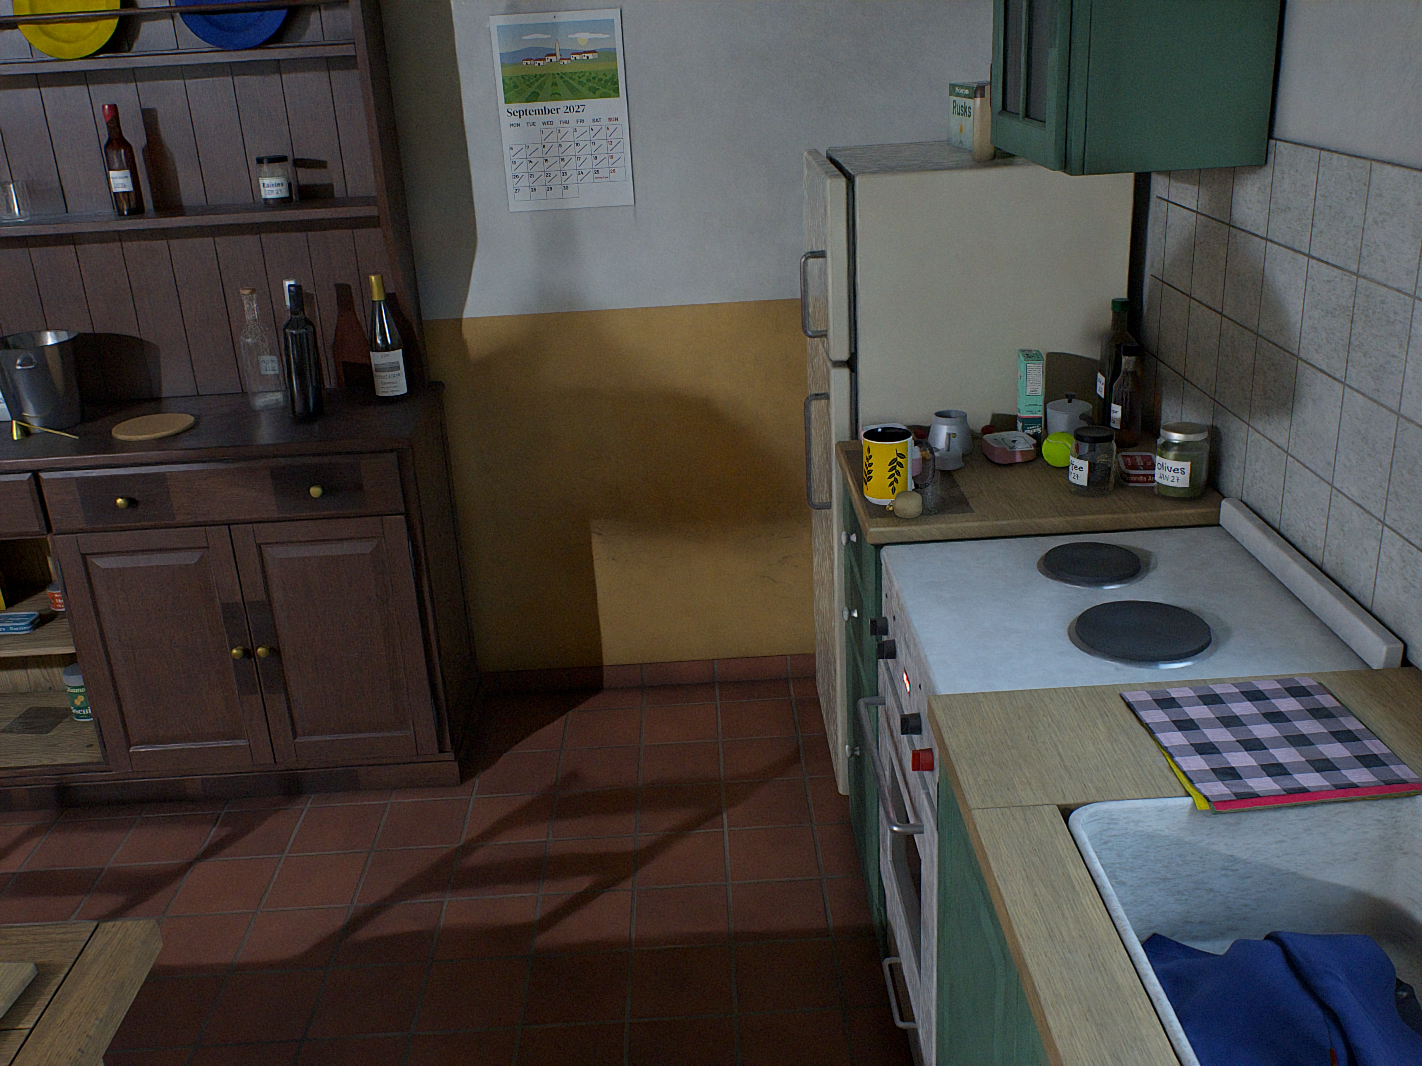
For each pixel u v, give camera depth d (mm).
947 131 3195
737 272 3306
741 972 2593
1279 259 2046
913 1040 2252
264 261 3239
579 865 2948
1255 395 2164
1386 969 1372
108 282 3247
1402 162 1694
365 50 2894
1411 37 1657
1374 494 1798
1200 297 2374
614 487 3501
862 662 2551
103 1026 1448
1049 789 1502
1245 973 1374
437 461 3295
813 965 2600
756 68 3134
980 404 2736
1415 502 1695
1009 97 2464
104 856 3080
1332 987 1313
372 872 2965
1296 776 1493
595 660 3683
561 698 3673
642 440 3457
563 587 3601
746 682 3702
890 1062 2353
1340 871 1497
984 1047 1529
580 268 3293
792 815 3084
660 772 3289
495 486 3493
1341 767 1505
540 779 3289
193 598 3079
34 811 3277
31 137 3122
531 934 2735
